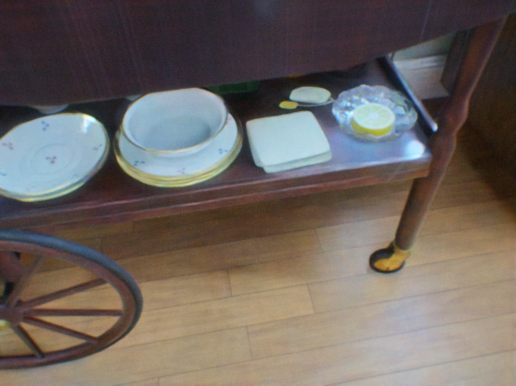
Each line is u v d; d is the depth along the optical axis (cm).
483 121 85.2
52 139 60.2
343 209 87.5
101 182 57.0
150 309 74.7
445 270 77.9
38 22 30.5
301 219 86.2
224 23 32.9
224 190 53.3
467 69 46.2
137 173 54.0
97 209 52.0
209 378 67.0
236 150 56.9
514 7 36.1
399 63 101.1
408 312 73.0
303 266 79.3
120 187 56.3
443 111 51.2
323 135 59.9
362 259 79.9
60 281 78.8
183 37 33.2
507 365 67.0
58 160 57.7
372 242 82.2
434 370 66.8
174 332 72.0
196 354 69.5
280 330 71.6
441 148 54.1
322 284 76.8
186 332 71.9
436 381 65.8
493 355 68.0
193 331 72.0
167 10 31.5
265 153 57.9
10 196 52.9
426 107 107.3
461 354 68.2
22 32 30.9
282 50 35.4
